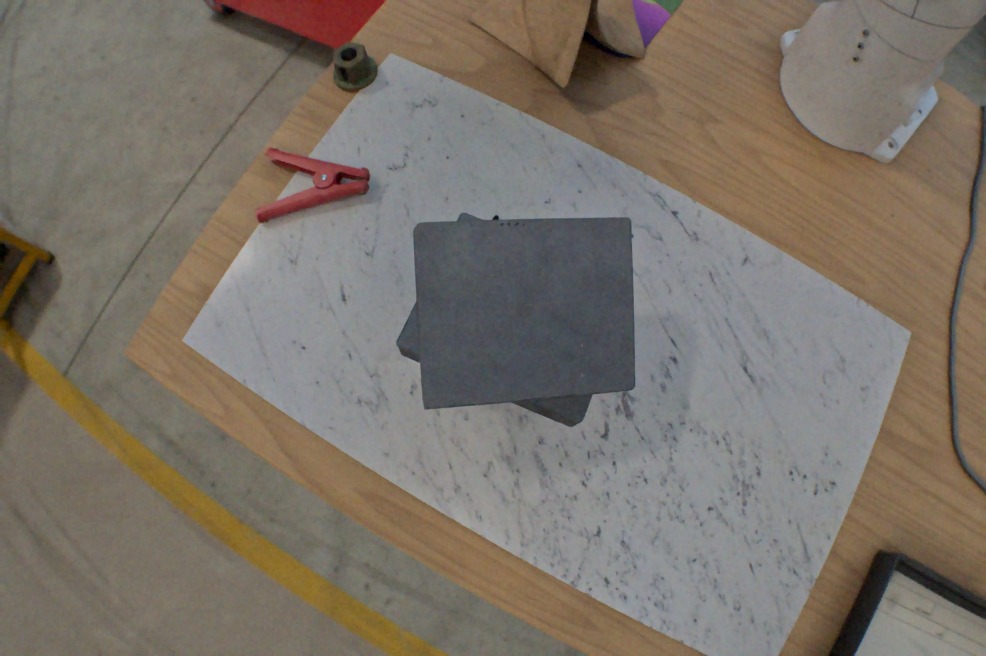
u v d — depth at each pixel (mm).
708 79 569
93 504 1317
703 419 482
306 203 519
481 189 535
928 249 522
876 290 511
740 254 519
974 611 427
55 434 1362
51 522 1302
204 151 1564
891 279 514
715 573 450
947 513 456
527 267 389
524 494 468
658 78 568
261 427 483
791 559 451
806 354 495
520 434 481
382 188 536
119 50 1678
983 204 537
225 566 1287
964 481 463
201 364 497
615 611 445
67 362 1411
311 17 1357
